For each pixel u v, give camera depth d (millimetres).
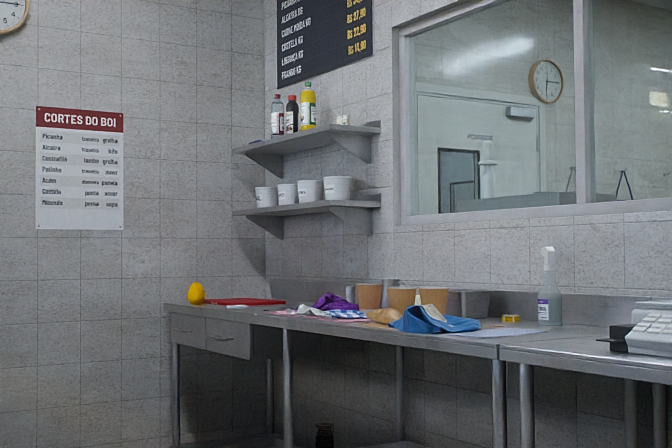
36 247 3954
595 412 2655
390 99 3614
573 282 2737
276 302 3932
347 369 3881
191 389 4344
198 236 4390
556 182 5813
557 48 5858
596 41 6074
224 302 3883
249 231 4548
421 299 2891
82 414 4044
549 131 5791
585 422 2689
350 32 3869
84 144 4087
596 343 2137
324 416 4050
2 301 3866
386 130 3637
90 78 4113
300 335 3491
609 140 6117
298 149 4210
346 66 3915
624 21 6245
